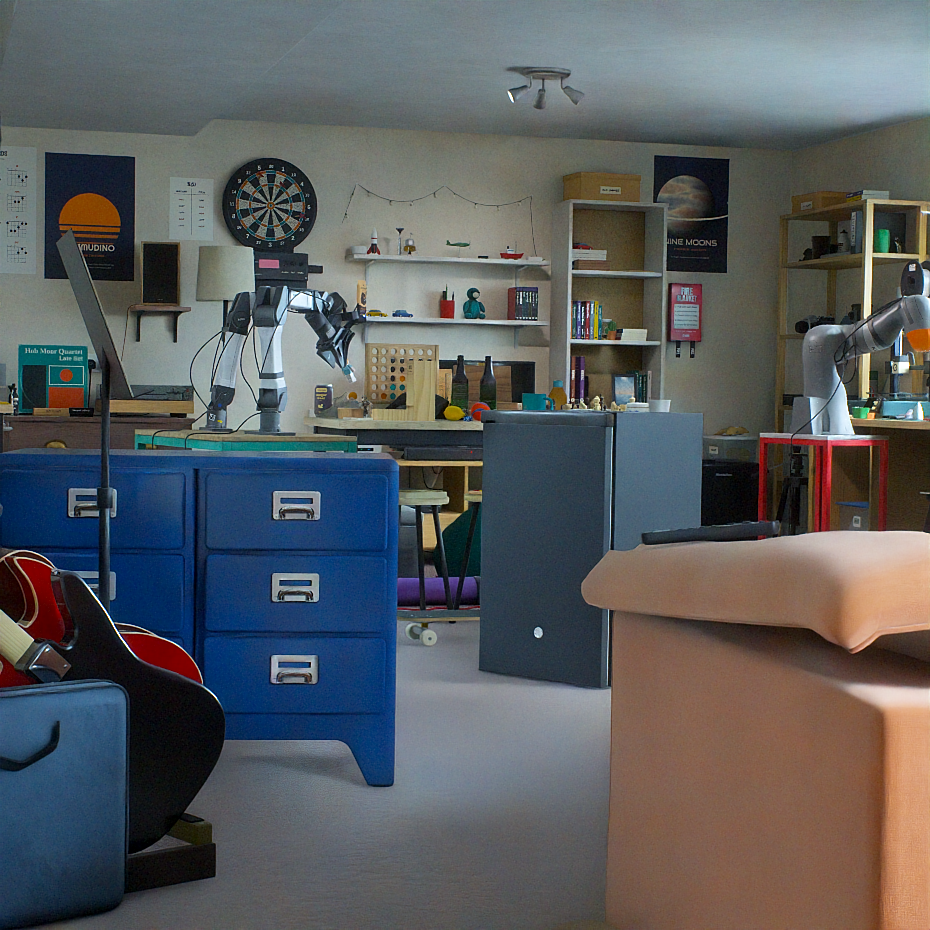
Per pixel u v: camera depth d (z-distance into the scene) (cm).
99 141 898.5
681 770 246.9
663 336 950.5
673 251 980.7
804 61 728.6
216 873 333.5
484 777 419.3
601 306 954.5
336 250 932.1
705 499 937.7
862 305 852.9
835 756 199.6
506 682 555.2
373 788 405.9
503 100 839.5
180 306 912.2
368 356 660.1
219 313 917.5
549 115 883.1
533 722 489.1
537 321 941.4
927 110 848.9
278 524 401.9
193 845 328.8
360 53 727.0
